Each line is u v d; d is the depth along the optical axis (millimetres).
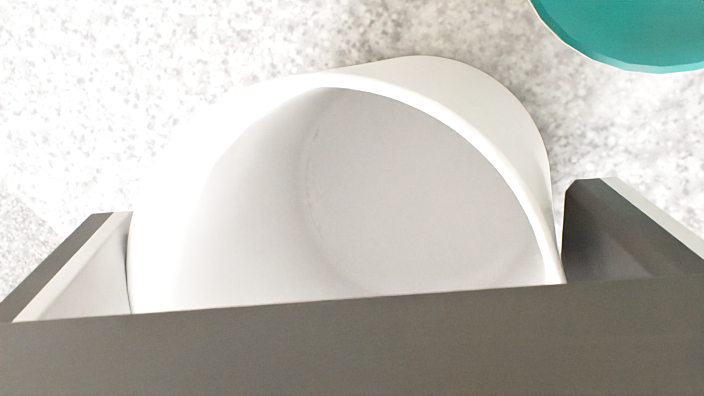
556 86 180
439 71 141
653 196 181
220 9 197
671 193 179
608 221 106
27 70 216
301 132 183
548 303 59
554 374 51
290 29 193
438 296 61
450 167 188
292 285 173
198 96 204
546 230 99
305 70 195
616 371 50
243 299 152
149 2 201
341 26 190
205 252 141
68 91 214
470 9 181
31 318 85
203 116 107
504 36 181
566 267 126
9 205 374
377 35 188
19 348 58
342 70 109
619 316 56
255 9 194
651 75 174
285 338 57
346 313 59
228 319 59
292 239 185
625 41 137
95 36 208
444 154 188
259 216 168
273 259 171
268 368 53
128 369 54
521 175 100
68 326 60
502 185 186
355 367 53
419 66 140
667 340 53
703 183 177
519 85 182
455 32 183
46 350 57
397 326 57
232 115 115
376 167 193
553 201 187
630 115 178
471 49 183
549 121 183
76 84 213
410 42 187
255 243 164
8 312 87
